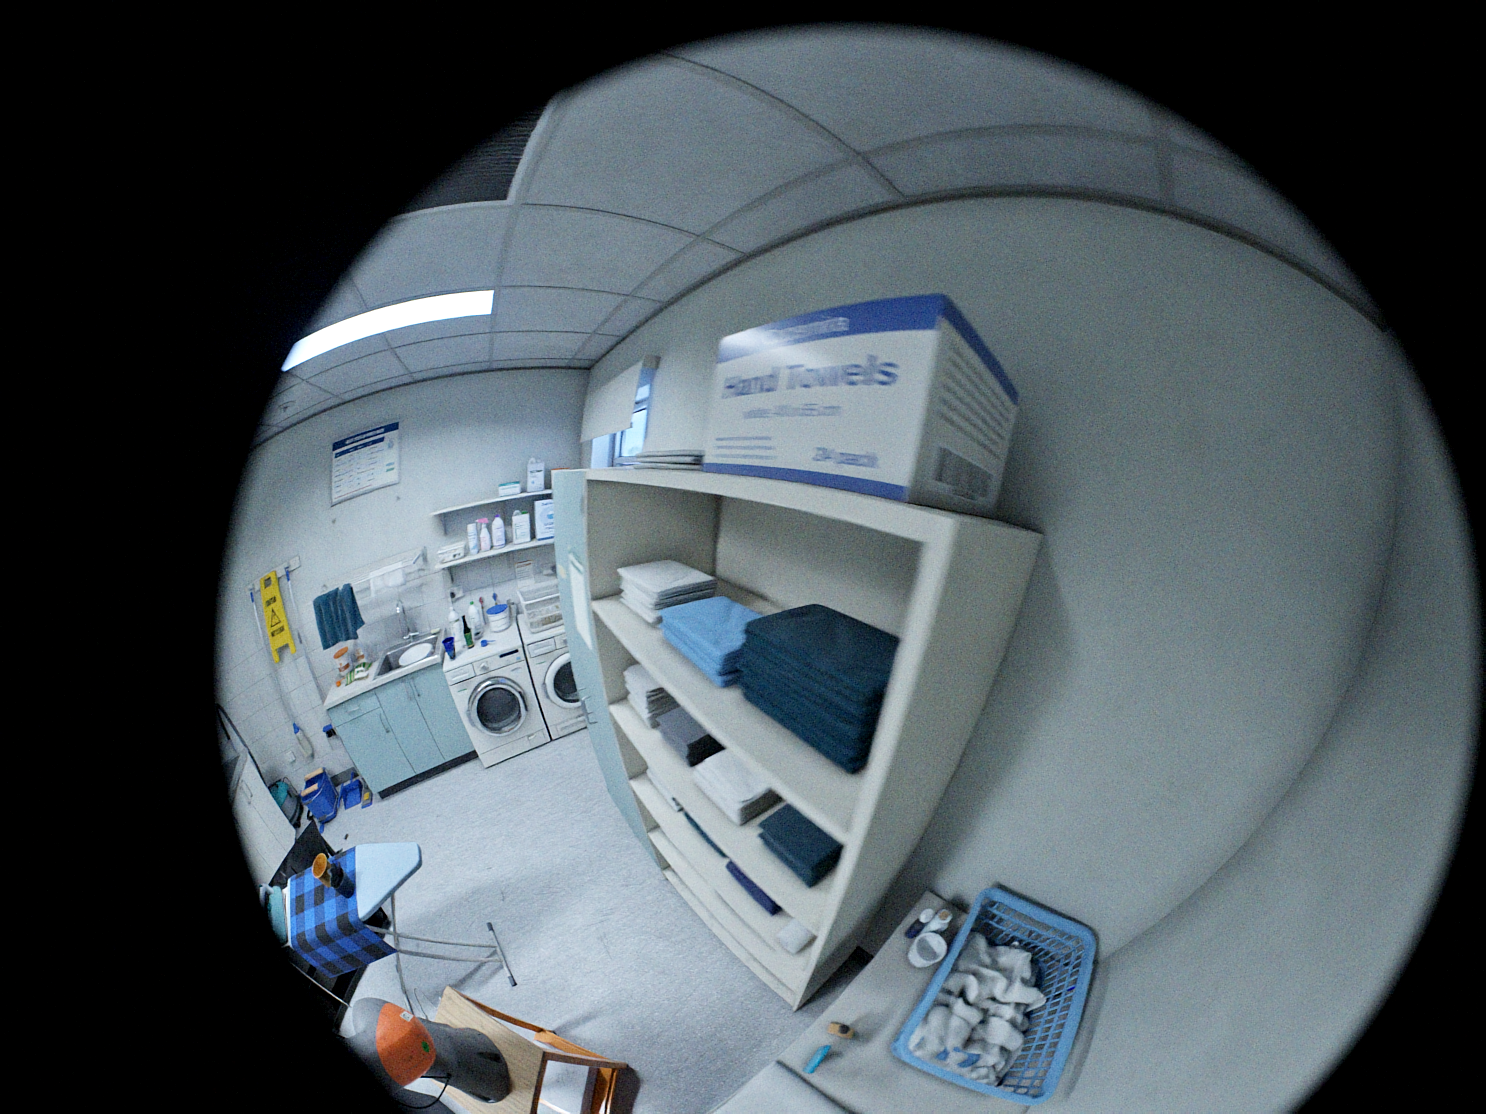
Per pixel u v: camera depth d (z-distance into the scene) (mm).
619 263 561
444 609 1515
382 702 949
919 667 281
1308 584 255
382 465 698
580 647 1106
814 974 757
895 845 605
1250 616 350
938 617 270
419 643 1330
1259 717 361
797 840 665
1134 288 268
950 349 262
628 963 1090
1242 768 391
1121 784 565
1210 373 262
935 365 257
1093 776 601
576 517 802
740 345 372
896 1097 396
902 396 281
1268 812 347
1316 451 169
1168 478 388
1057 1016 472
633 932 1239
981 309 455
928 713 364
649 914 1355
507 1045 250
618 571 881
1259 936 200
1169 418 348
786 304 685
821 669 467
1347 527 163
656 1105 520
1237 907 300
